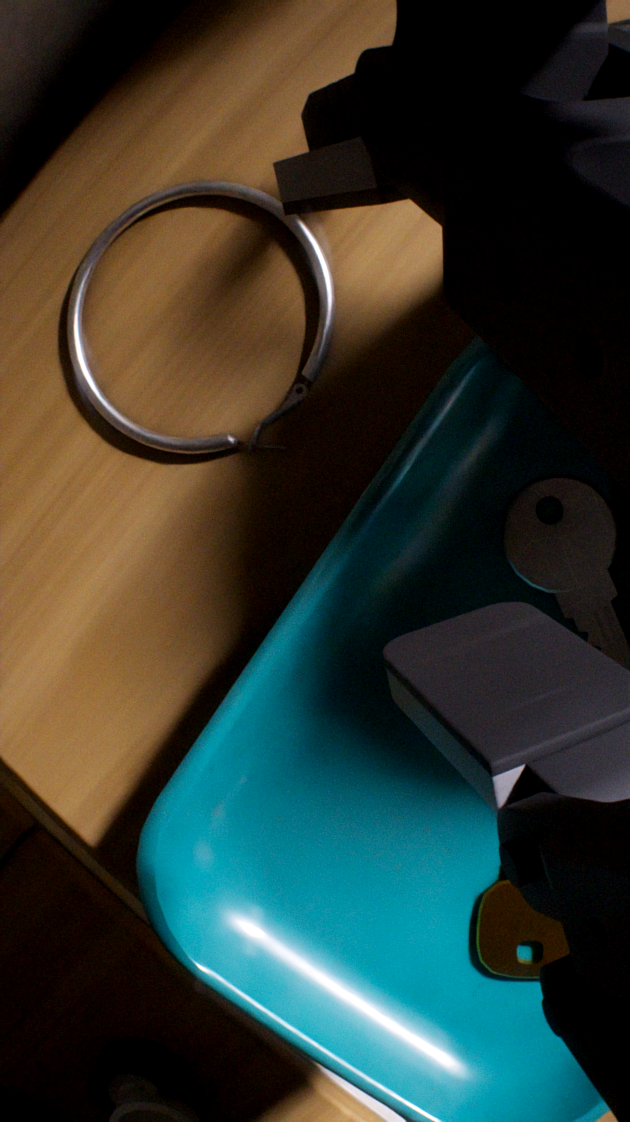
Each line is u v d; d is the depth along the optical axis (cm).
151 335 25.0
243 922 24.2
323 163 10.4
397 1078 22.6
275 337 24.4
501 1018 23.6
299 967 24.0
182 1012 61.3
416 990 23.9
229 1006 61.7
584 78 8.1
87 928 62.1
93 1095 59.9
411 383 23.9
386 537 22.5
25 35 23.4
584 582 22.6
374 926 24.1
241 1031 60.7
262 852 24.5
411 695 13.5
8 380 25.8
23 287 25.6
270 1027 22.6
